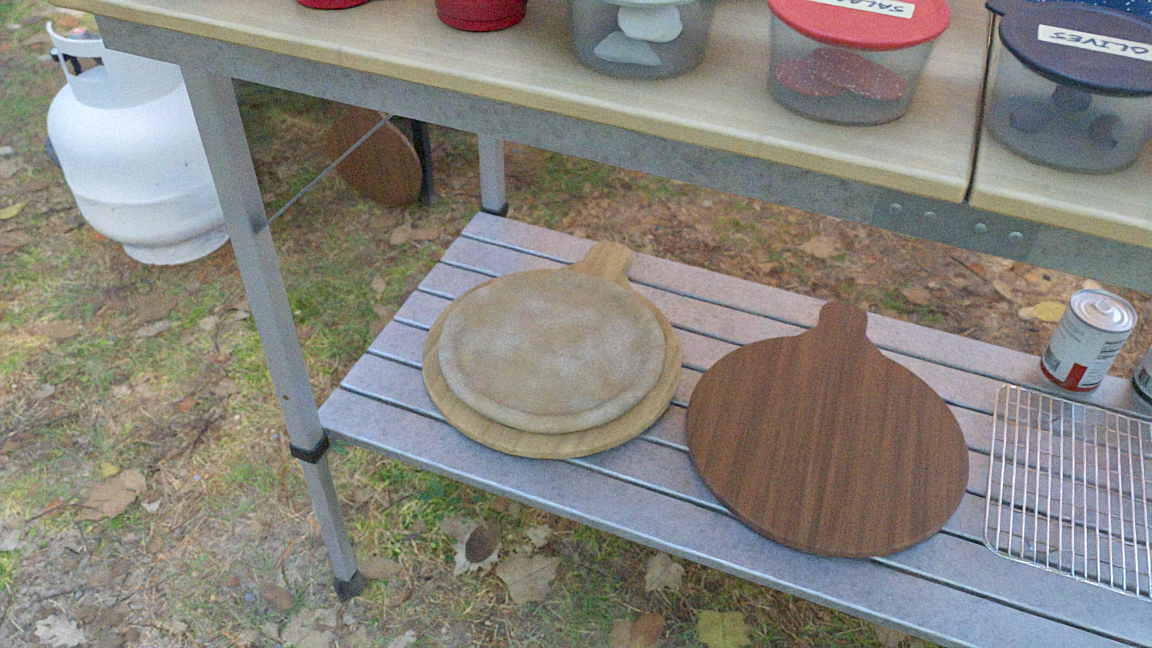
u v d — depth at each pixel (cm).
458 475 102.7
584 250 131.5
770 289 126.0
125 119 154.2
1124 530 97.9
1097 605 91.3
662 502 99.8
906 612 90.6
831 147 51.5
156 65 154.5
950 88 56.8
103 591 125.1
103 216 163.8
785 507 97.3
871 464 101.7
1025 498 98.8
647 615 124.0
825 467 101.3
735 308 123.6
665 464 103.7
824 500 98.0
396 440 105.5
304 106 220.2
